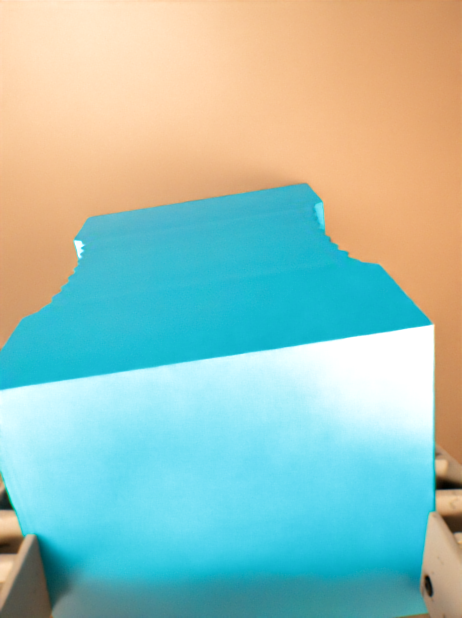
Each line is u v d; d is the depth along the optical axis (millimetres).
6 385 86
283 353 84
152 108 169
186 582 101
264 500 95
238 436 90
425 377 87
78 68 164
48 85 166
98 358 90
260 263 118
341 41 164
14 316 192
